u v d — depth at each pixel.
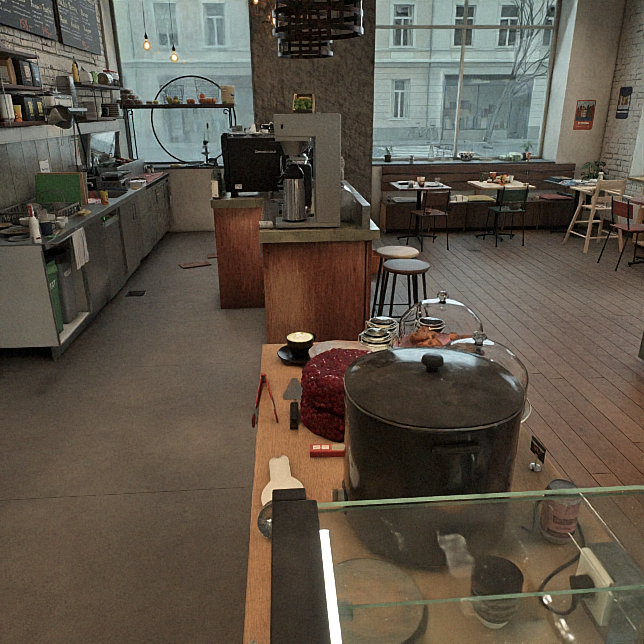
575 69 8.062
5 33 4.802
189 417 3.339
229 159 4.771
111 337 4.529
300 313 3.766
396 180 8.380
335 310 3.777
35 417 3.352
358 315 3.803
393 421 0.935
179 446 3.052
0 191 4.583
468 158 8.649
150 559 2.285
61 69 5.995
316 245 3.605
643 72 7.477
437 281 5.933
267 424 1.519
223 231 4.901
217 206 4.819
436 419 0.929
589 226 6.951
